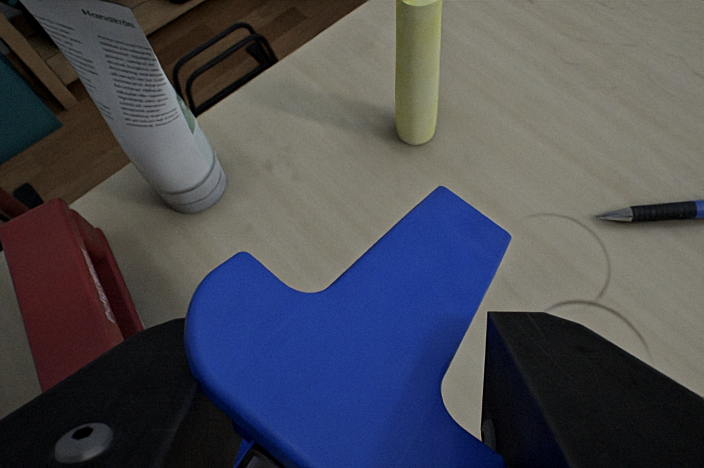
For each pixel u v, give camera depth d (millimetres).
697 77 335
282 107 346
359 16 380
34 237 253
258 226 306
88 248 276
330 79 354
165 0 1389
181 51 1403
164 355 82
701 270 277
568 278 280
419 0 237
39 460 60
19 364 278
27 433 65
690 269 278
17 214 1082
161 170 271
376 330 93
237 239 303
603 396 71
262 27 1425
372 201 309
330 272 290
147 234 309
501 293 278
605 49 351
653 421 66
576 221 295
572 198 301
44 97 1360
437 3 238
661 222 291
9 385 273
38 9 217
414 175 315
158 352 82
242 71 1355
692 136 315
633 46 351
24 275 242
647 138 317
